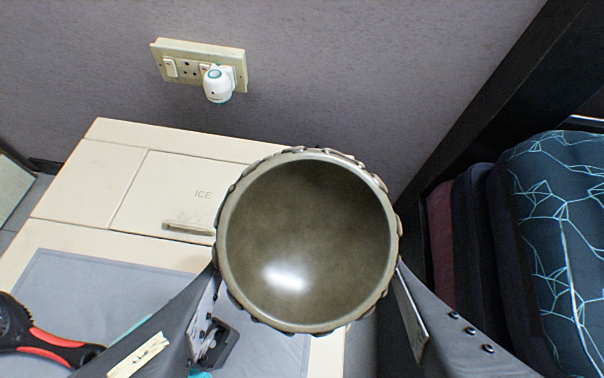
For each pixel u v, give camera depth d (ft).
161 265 1.507
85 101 2.499
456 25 1.533
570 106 1.480
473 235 1.634
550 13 1.296
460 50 1.644
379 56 1.747
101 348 1.198
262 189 0.449
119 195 1.696
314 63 1.853
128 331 1.284
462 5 1.449
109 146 1.869
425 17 1.522
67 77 2.284
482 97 1.729
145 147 1.887
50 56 2.126
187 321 0.374
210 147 1.910
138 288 1.440
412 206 2.555
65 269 1.466
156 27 1.801
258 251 0.468
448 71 1.764
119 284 1.444
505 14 1.455
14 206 3.451
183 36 1.826
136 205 1.673
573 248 1.100
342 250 0.484
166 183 1.758
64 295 1.405
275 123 2.384
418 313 0.385
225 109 2.330
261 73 1.979
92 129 1.931
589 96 1.421
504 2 1.411
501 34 1.539
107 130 1.933
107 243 1.549
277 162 0.429
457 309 1.601
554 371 1.046
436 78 1.816
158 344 0.338
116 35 1.892
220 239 0.424
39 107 2.666
